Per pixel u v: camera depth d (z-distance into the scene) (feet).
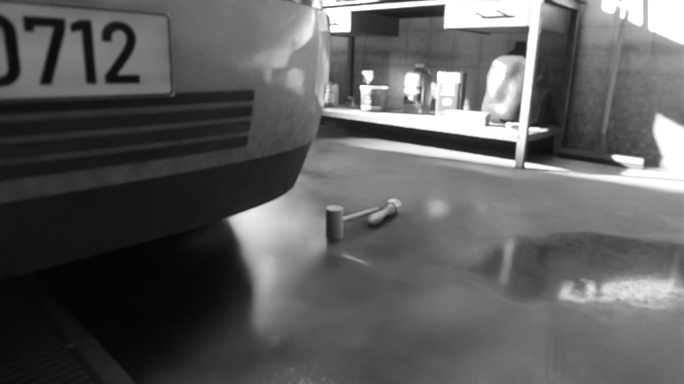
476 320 3.061
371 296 3.348
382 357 2.645
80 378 2.378
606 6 8.329
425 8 10.115
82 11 1.776
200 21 2.207
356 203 5.595
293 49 2.800
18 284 3.344
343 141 10.081
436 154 8.888
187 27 2.160
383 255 4.081
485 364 2.603
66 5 1.732
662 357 2.687
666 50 7.814
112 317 2.963
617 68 8.373
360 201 5.682
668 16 7.715
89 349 2.624
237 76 2.460
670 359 2.668
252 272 3.676
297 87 2.935
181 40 2.151
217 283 3.474
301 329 2.904
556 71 9.111
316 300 3.269
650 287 3.581
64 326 2.840
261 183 3.048
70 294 3.231
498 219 5.144
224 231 4.545
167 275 3.576
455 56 10.550
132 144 2.112
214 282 3.489
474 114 8.491
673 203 5.970
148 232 2.492
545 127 8.686
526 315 3.138
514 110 8.501
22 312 2.976
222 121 2.480
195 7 2.181
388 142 10.119
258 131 2.739
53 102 1.803
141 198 2.325
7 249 1.965
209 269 3.705
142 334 2.791
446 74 9.567
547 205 5.730
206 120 2.392
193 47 2.207
